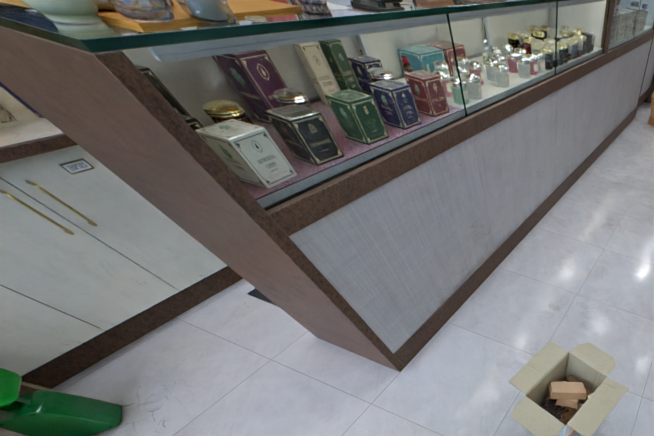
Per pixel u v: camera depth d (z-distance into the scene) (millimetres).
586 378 999
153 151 491
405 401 1069
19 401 788
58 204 843
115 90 400
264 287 890
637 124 3097
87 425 871
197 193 555
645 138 2881
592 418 803
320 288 727
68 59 384
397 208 850
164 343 1104
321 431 979
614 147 2666
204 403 992
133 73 389
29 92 487
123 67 381
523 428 1056
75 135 549
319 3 547
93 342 1011
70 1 364
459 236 1163
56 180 827
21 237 812
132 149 512
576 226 1852
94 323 978
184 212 652
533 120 1345
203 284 1212
